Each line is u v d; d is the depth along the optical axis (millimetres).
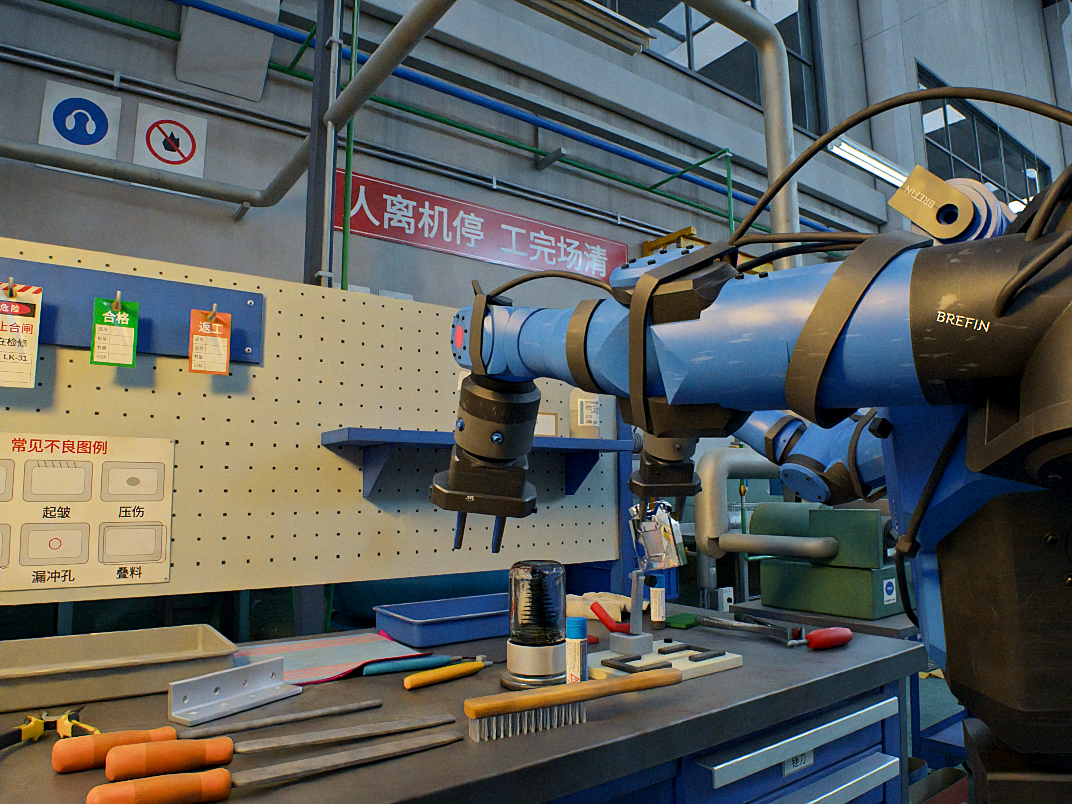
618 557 1600
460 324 728
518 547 1443
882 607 1447
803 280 411
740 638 1156
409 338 1343
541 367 630
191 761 601
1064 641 419
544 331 611
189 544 1081
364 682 906
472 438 755
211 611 2827
